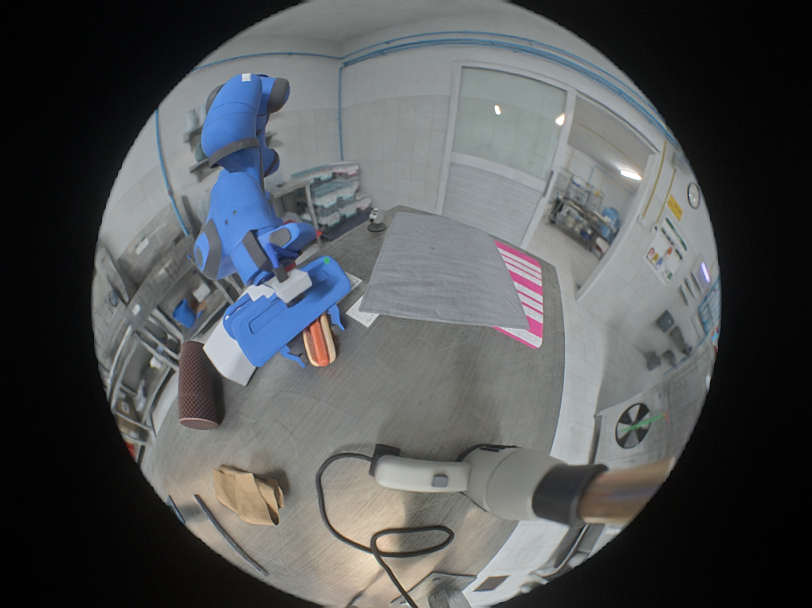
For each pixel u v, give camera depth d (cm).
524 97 57.6
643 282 72.8
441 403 23.0
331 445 17.8
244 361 19.7
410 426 20.7
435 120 114.7
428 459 17.6
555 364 26.4
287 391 21.9
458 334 30.8
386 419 21.2
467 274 41.3
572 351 111.2
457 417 21.6
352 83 99.7
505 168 115.6
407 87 93.3
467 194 155.1
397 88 96.9
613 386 80.7
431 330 31.2
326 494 12.6
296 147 130.5
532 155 95.4
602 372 93.1
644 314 81.6
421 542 8.2
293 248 20.3
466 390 24.3
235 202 13.4
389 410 22.1
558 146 72.1
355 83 99.4
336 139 165.8
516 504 5.2
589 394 82.8
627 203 232.4
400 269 40.9
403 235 51.6
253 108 9.6
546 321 33.4
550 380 24.4
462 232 55.6
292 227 16.7
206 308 93.3
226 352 17.5
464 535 8.5
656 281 56.1
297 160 143.0
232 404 17.7
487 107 83.0
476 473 11.5
